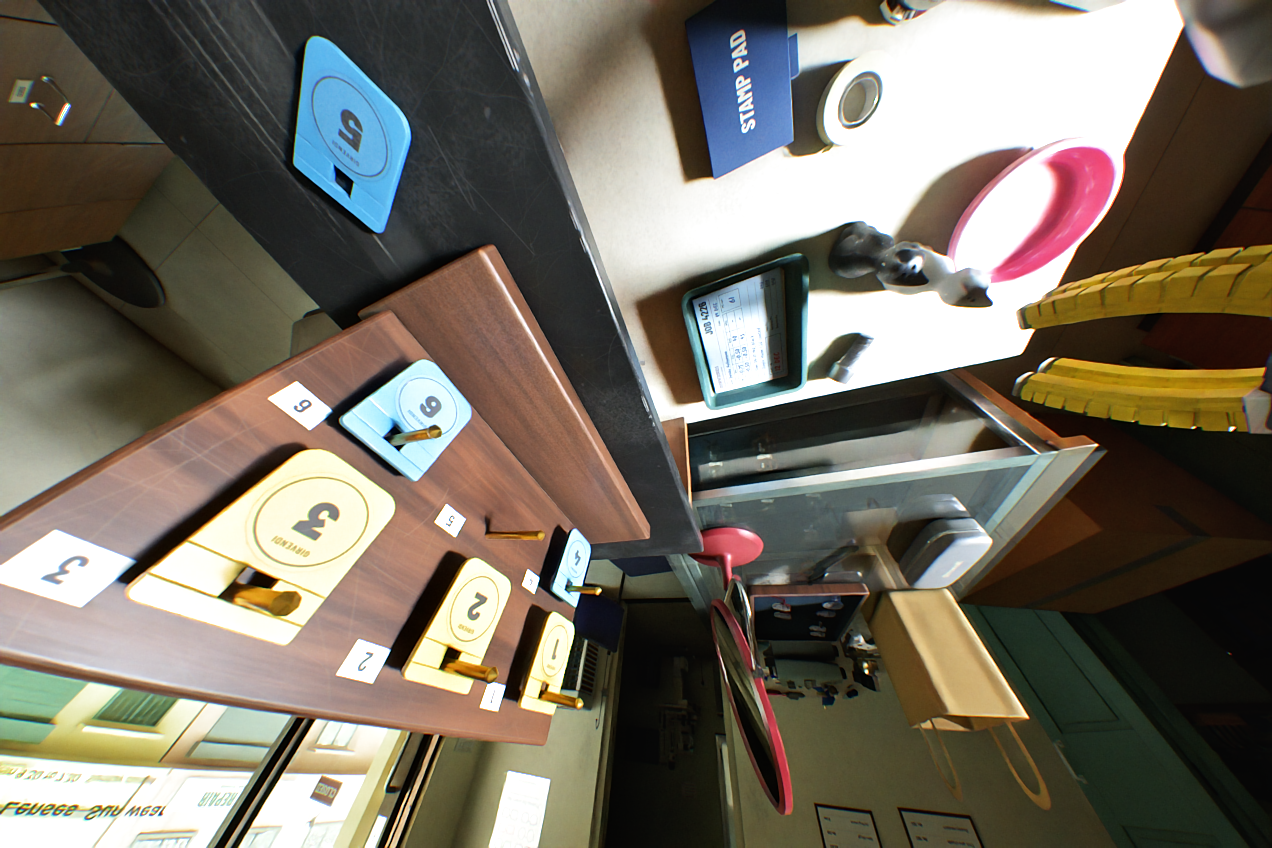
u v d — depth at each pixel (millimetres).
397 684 127
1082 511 862
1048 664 1622
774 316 371
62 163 663
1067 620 1570
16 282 952
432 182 130
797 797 1892
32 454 1080
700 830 3621
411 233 145
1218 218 754
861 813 1753
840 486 400
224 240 1071
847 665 1070
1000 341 370
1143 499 892
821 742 2029
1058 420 1193
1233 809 1041
